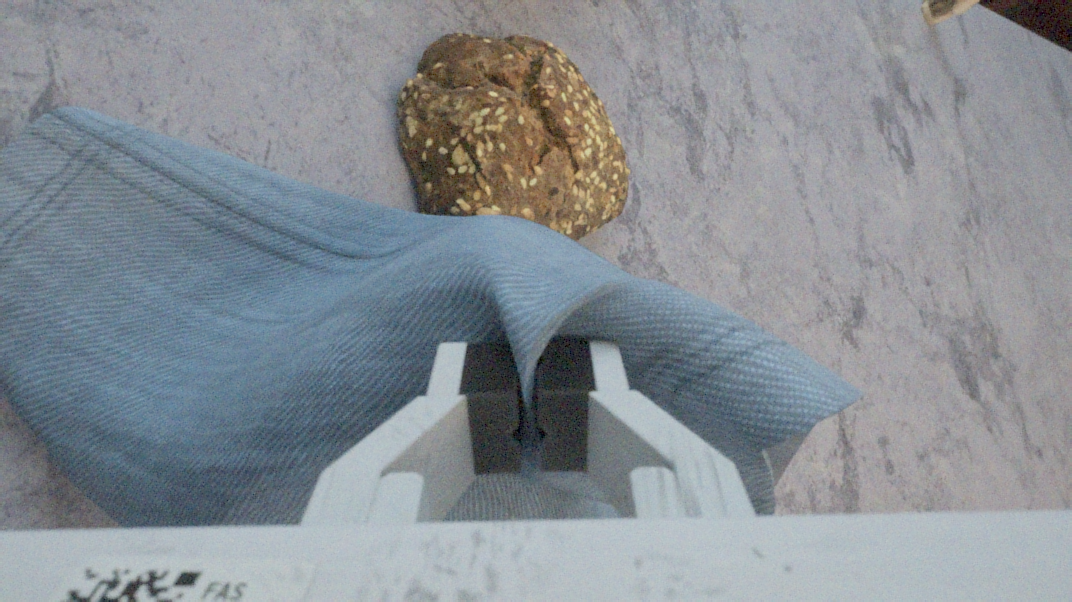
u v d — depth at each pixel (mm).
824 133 419
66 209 178
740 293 335
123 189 184
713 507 68
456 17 284
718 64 378
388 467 76
